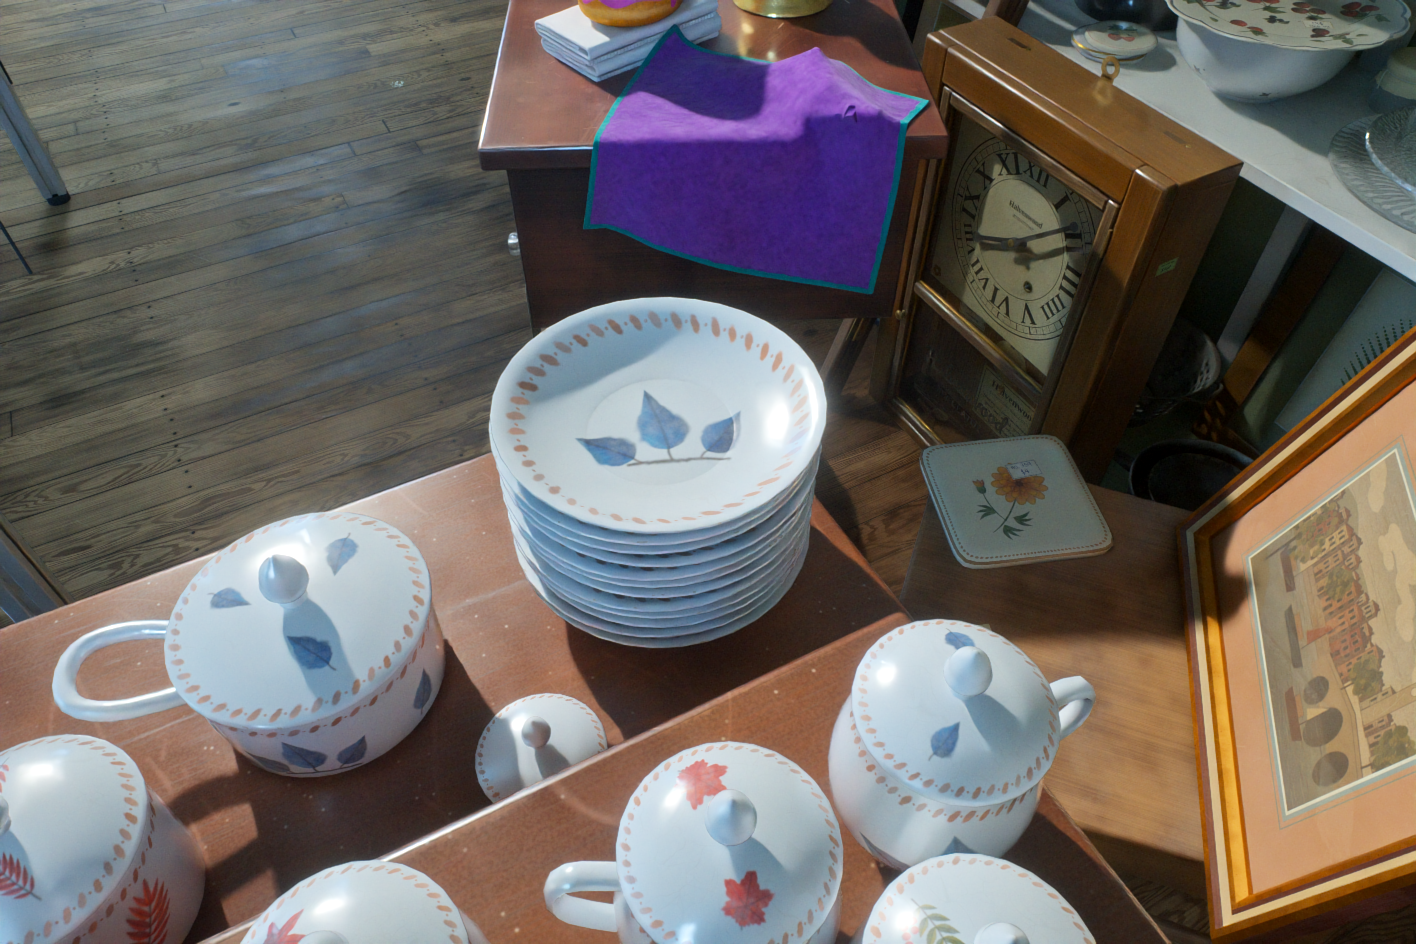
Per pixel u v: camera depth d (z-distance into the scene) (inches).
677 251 34.83
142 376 66.78
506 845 12.05
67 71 97.05
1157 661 32.06
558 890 9.61
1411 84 42.80
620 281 37.25
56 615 18.62
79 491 59.81
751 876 8.96
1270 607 29.64
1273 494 31.60
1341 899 22.56
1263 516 31.66
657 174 32.75
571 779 12.62
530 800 12.44
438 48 99.91
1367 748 24.17
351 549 16.49
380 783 16.35
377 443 62.42
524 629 18.37
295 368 67.25
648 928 8.98
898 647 10.76
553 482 15.71
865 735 10.25
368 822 15.90
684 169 32.66
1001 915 8.72
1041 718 10.20
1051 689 10.62
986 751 9.85
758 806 9.39
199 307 71.79
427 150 86.47
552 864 11.90
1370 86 46.24
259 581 15.09
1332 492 28.95
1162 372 63.20
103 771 13.38
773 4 38.54
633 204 33.75
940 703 10.11
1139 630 32.86
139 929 13.43
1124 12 49.78
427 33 102.27
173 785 16.34
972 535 35.15
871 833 10.87
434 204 80.66
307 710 14.73
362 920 8.72
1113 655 32.22
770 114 32.93
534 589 17.78
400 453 61.82
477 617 18.55
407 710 16.28
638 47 35.62
